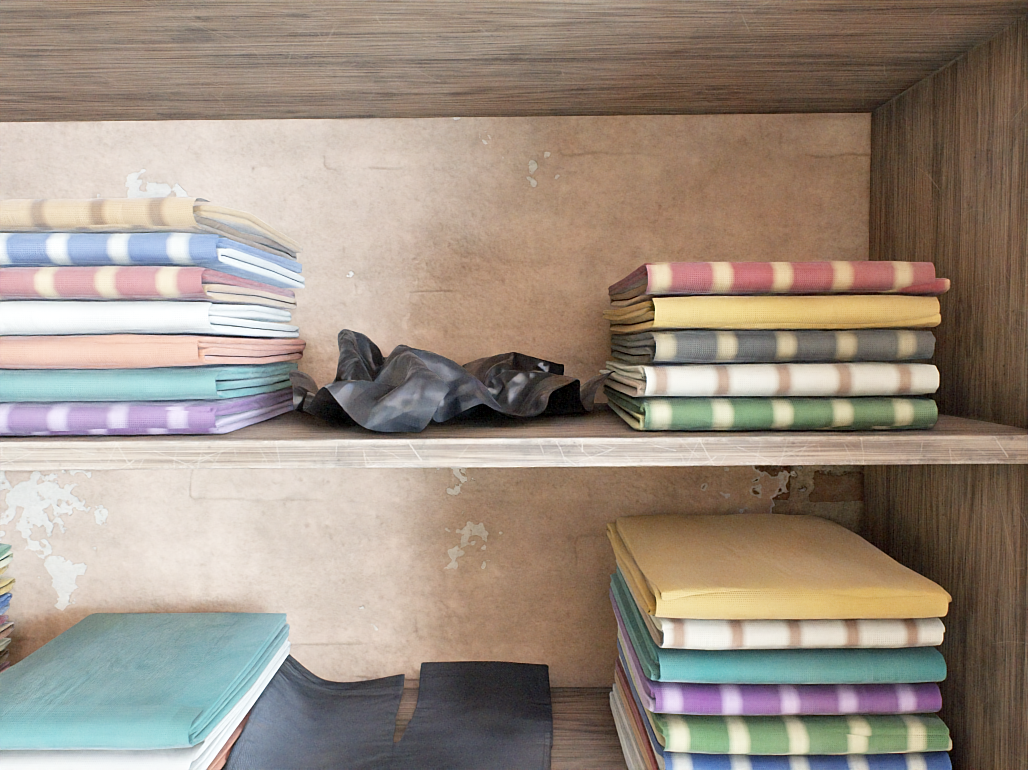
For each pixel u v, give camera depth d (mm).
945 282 536
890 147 745
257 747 662
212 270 554
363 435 540
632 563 642
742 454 516
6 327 533
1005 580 576
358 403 532
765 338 534
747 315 531
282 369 724
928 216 678
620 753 688
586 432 547
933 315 535
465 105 748
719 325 537
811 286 536
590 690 813
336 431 566
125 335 537
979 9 538
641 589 577
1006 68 570
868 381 529
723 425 535
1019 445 514
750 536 696
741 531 712
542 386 624
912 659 547
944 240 653
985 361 598
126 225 535
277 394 683
